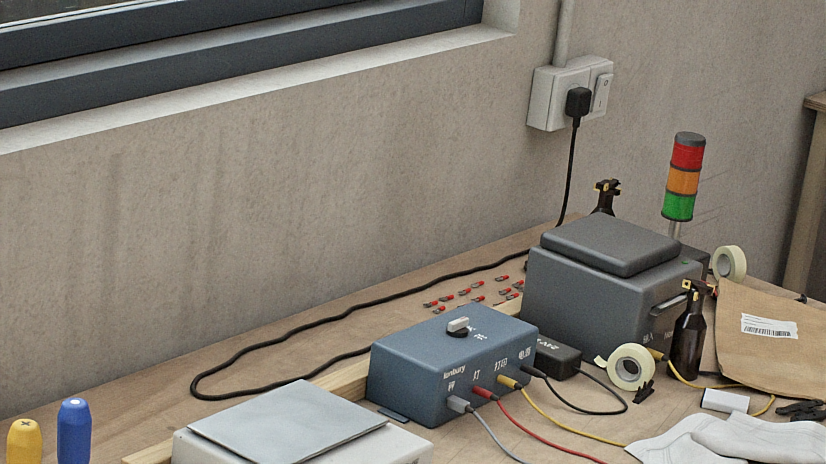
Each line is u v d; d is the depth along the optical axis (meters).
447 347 2.234
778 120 3.468
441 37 2.634
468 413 2.251
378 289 2.566
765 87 3.383
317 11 2.508
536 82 2.763
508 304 2.493
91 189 2.121
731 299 2.624
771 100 3.419
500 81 2.704
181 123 2.205
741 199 3.447
